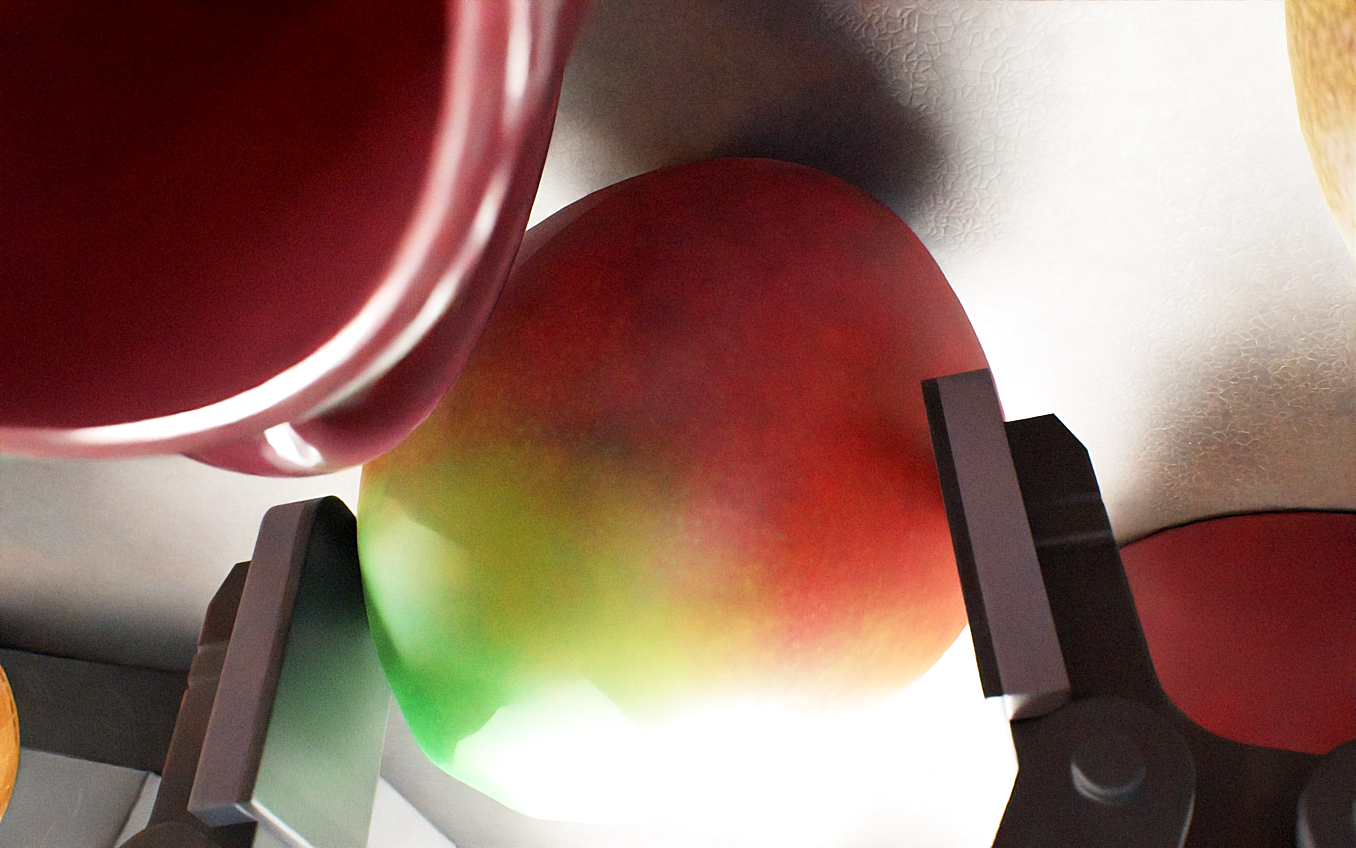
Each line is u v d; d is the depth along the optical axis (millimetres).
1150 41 138
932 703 285
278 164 71
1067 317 176
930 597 138
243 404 56
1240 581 193
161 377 62
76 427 63
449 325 115
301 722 124
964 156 157
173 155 76
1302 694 178
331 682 131
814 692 131
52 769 313
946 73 148
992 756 300
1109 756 91
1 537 344
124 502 304
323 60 77
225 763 116
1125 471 200
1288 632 185
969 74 147
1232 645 188
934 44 145
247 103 77
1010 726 101
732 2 147
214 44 82
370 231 56
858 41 147
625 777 125
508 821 446
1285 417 181
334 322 51
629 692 120
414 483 121
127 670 402
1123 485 203
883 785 332
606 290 125
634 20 153
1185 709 187
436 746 124
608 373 121
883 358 132
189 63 82
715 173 141
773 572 122
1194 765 95
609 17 153
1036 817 91
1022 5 139
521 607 117
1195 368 178
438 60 66
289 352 54
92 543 331
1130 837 88
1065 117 149
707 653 121
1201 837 91
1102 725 94
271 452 88
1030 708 100
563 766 122
